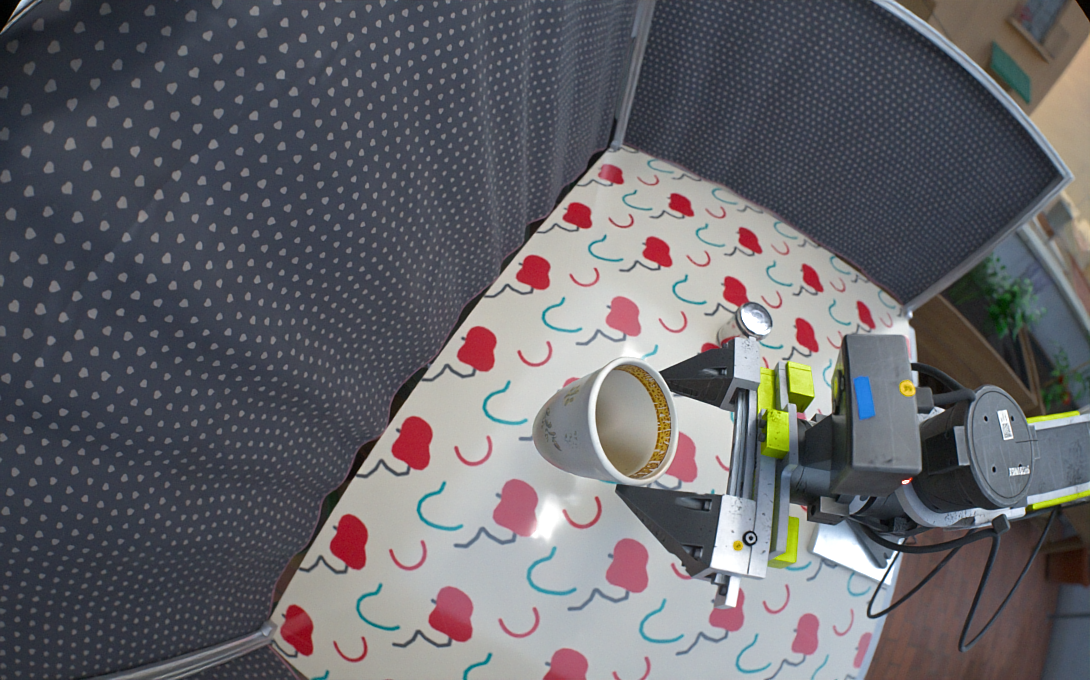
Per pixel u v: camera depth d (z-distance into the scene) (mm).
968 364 780
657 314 587
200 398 190
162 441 162
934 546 120
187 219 136
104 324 104
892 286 664
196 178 130
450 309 517
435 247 402
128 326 120
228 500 249
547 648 370
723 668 355
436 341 511
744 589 406
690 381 246
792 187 659
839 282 667
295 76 142
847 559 406
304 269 247
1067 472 80
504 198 496
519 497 454
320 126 181
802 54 413
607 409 288
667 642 376
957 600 933
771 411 191
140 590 148
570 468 234
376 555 405
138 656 125
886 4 234
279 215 198
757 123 586
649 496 194
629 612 394
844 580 403
